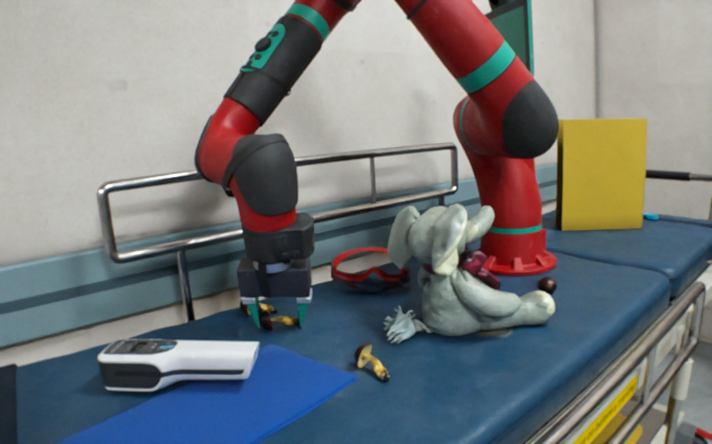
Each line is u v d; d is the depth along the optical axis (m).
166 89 0.906
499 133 0.772
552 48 1.800
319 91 1.137
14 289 0.753
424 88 1.360
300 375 0.611
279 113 1.077
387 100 1.276
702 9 1.663
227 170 0.643
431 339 0.700
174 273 0.944
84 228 0.840
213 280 1.002
